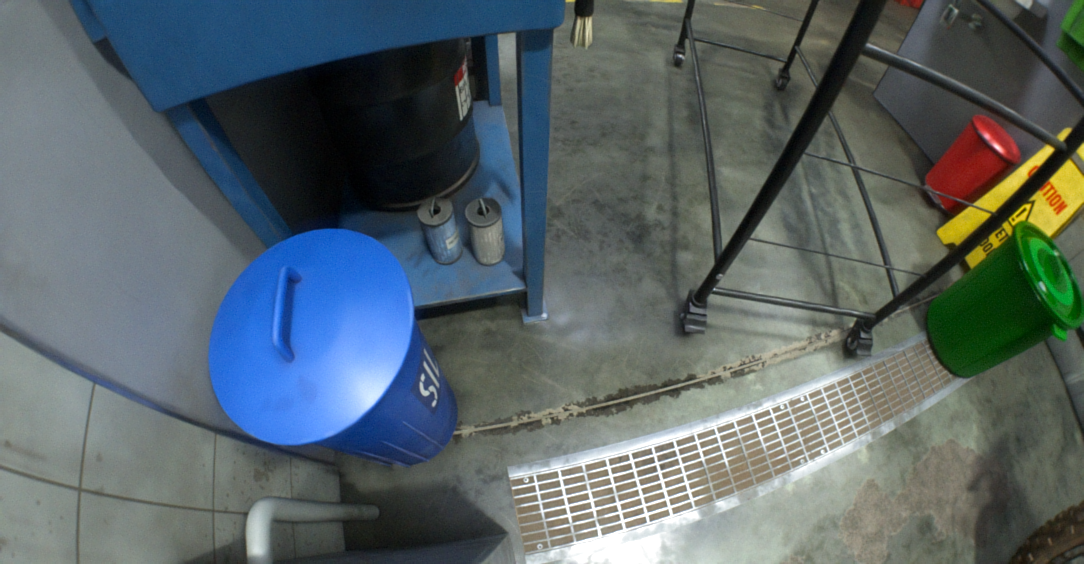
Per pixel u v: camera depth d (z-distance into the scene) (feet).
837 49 1.263
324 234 1.630
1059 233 2.717
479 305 3.182
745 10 6.687
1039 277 1.883
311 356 1.282
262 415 1.193
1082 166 2.290
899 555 2.038
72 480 0.604
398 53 2.040
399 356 1.365
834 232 3.703
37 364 0.591
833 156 4.374
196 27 0.888
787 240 3.619
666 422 2.715
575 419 2.725
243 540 1.278
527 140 1.691
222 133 1.345
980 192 3.452
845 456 2.515
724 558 2.186
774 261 3.481
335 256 1.533
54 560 0.435
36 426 0.539
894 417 2.639
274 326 1.198
